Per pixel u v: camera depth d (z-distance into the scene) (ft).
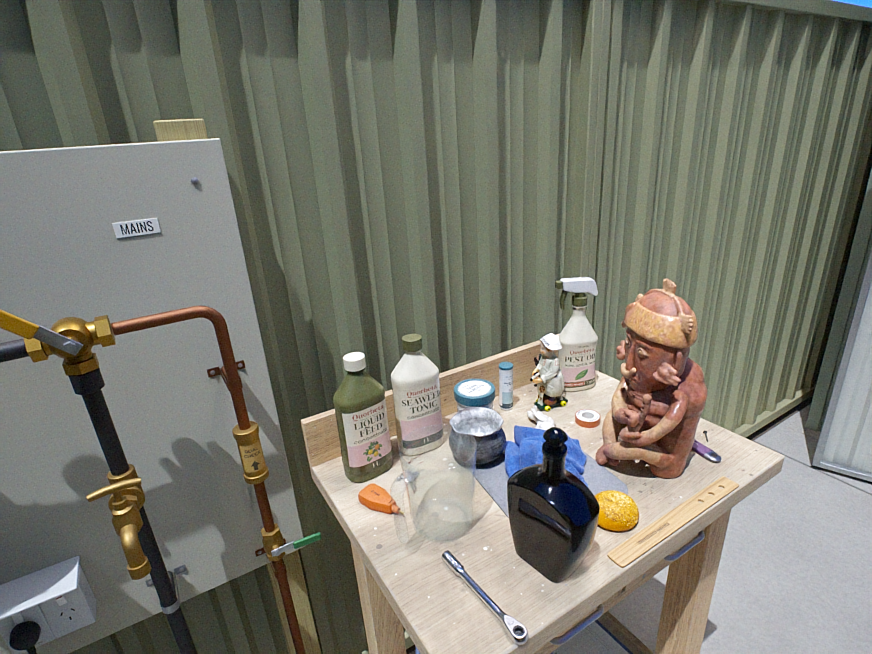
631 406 2.891
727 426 7.320
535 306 4.501
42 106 2.343
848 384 6.529
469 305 4.089
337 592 4.253
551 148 3.963
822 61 5.790
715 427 3.310
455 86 3.444
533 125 3.903
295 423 3.559
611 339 5.248
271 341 3.206
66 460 2.588
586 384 3.847
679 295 5.694
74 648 2.897
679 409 2.631
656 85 4.398
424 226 3.554
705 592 3.414
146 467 2.817
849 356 6.348
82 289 2.408
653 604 5.228
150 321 2.362
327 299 3.410
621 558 2.345
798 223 6.734
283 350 3.349
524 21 3.589
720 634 4.876
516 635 1.987
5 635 2.523
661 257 5.300
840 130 6.603
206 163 2.533
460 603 2.185
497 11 3.454
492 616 2.117
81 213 2.318
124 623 3.017
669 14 4.220
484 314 4.158
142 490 2.598
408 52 3.126
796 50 5.464
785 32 5.307
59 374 2.459
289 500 3.388
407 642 4.772
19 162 2.147
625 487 2.803
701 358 6.368
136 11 2.417
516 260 4.218
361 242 3.419
